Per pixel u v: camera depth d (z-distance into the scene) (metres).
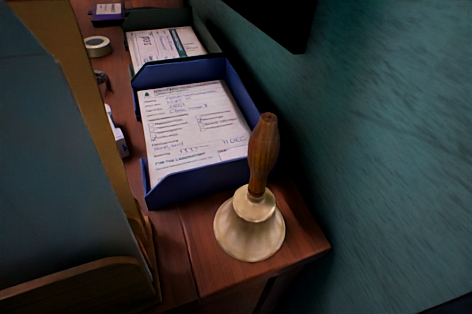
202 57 0.453
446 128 0.167
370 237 0.254
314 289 0.393
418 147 0.188
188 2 0.809
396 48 0.188
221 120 0.396
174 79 0.447
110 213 0.167
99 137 0.197
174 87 0.446
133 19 0.572
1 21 0.089
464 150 0.160
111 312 0.227
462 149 0.161
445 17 0.155
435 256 0.193
